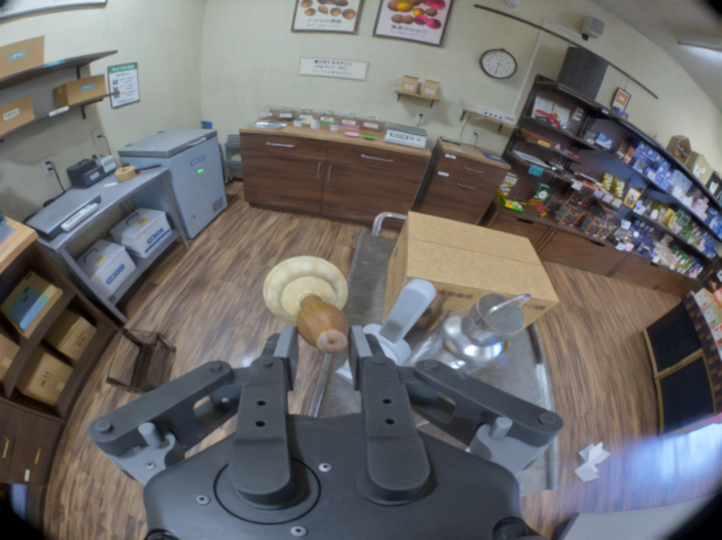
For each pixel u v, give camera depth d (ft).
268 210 6.978
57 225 2.105
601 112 3.658
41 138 2.019
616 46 2.667
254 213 6.782
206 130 4.907
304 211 6.986
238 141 6.835
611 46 2.747
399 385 0.234
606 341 4.700
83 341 2.708
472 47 4.152
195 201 5.229
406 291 0.694
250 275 5.077
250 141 5.367
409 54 4.608
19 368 1.214
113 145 3.813
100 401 2.349
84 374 2.409
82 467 1.262
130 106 3.727
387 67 4.955
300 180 6.042
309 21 4.096
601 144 4.473
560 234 6.212
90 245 4.003
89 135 3.076
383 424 0.174
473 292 1.355
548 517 1.482
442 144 5.478
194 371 0.248
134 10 1.948
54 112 1.664
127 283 3.669
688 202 4.386
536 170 5.216
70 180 2.996
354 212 6.546
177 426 0.177
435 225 1.753
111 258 3.299
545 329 4.912
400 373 0.303
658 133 3.942
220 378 0.246
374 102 5.722
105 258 3.249
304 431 0.179
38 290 2.124
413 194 5.897
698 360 2.335
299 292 0.656
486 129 5.730
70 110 2.337
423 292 0.663
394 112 5.856
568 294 5.969
